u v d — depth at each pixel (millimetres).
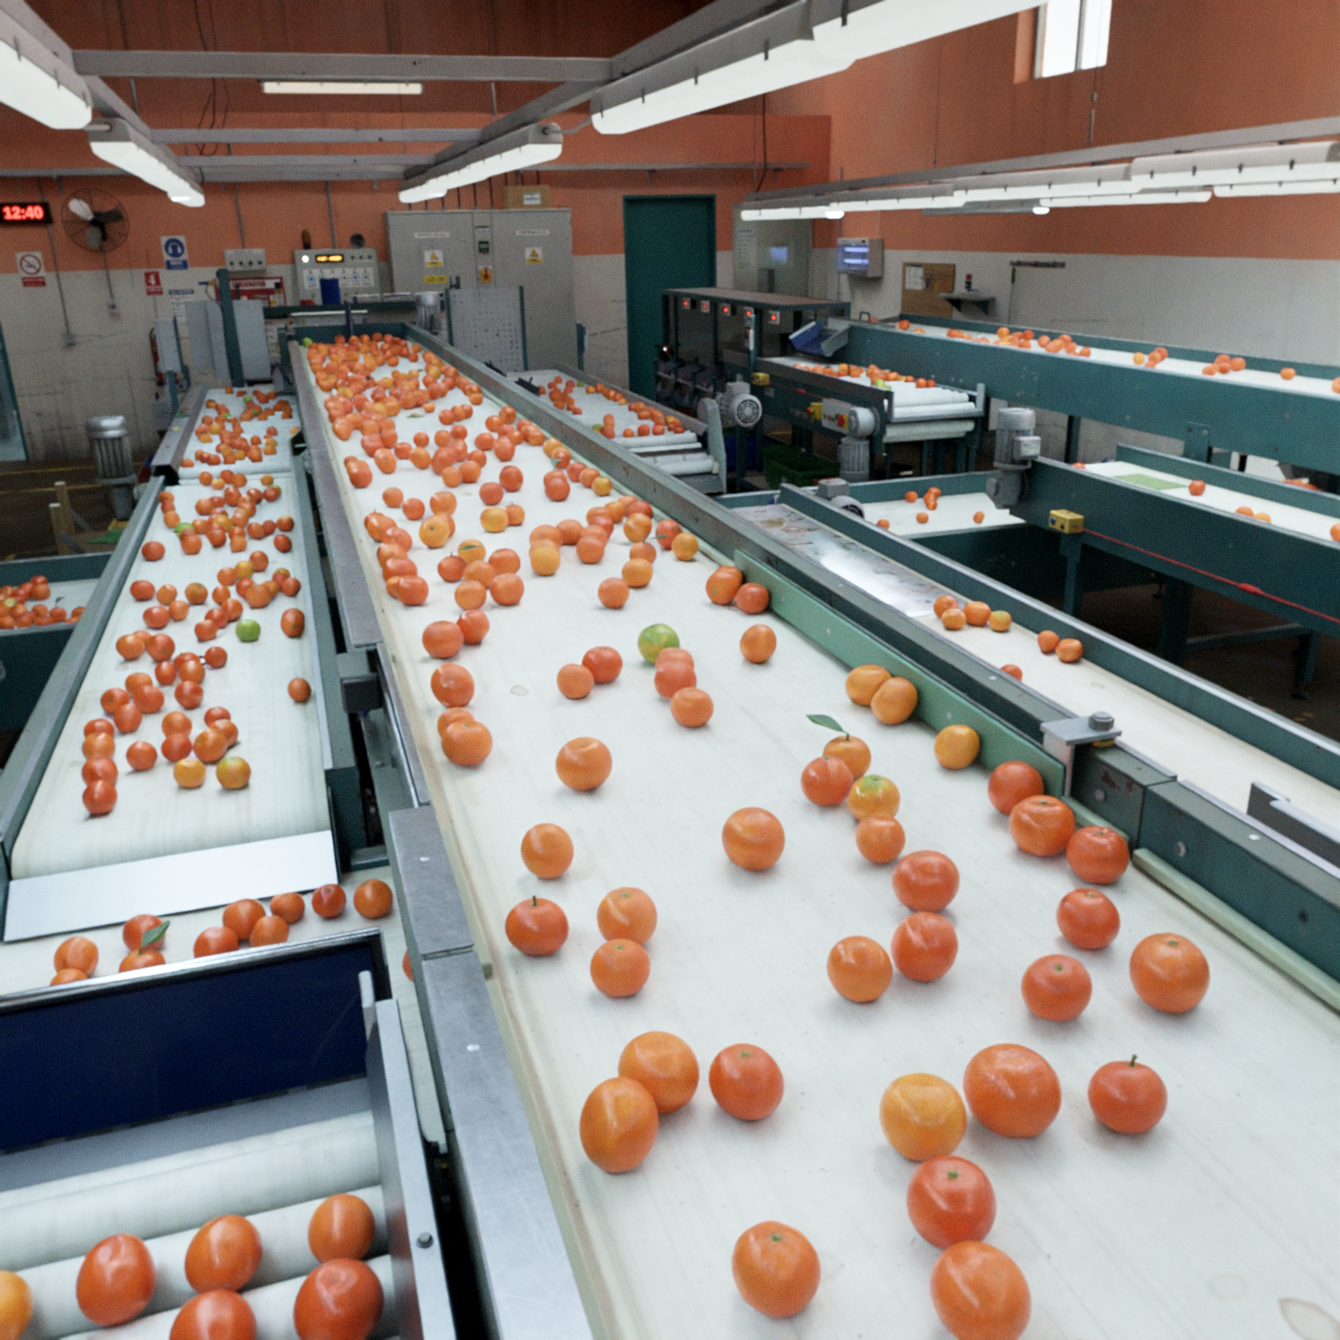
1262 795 1460
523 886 1142
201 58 2414
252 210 10514
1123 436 8269
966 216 9765
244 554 3585
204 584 3274
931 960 956
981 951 1024
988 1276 652
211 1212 964
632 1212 761
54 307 10285
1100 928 998
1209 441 4190
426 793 1240
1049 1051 899
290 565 3447
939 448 5825
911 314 7337
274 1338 844
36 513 8591
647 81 2347
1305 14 6408
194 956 1651
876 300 11409
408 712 1562
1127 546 3892
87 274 10281
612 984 954
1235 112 6955
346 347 6186
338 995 1238
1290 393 3823
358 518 2633
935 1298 660
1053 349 5431
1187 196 5523
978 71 9342
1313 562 3177
